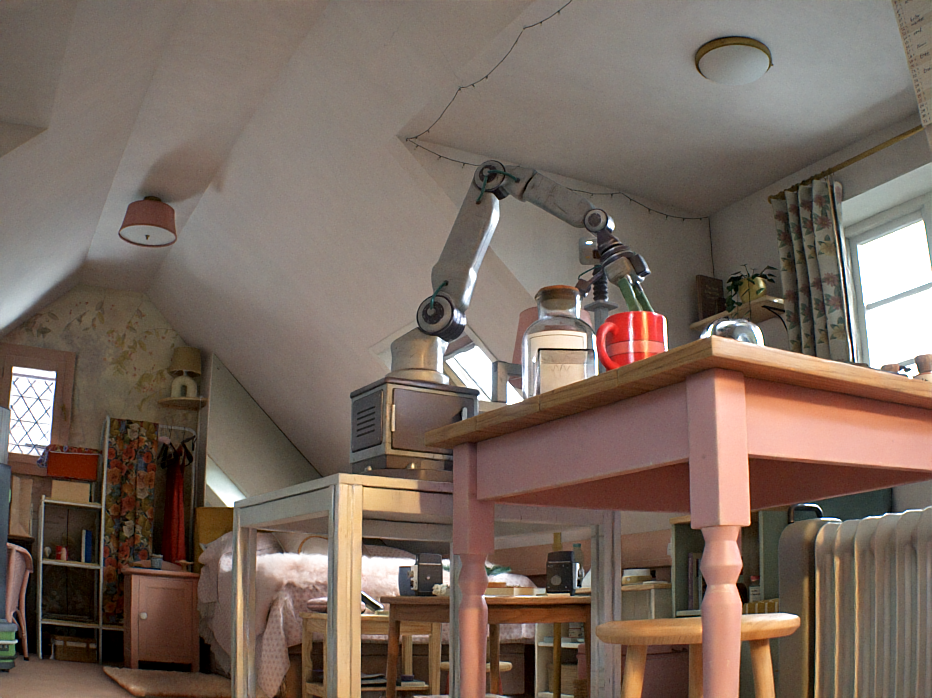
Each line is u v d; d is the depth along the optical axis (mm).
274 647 3951
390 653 2974
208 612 5136
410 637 4206
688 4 2671
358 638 1396
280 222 4532
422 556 2927
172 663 5958
